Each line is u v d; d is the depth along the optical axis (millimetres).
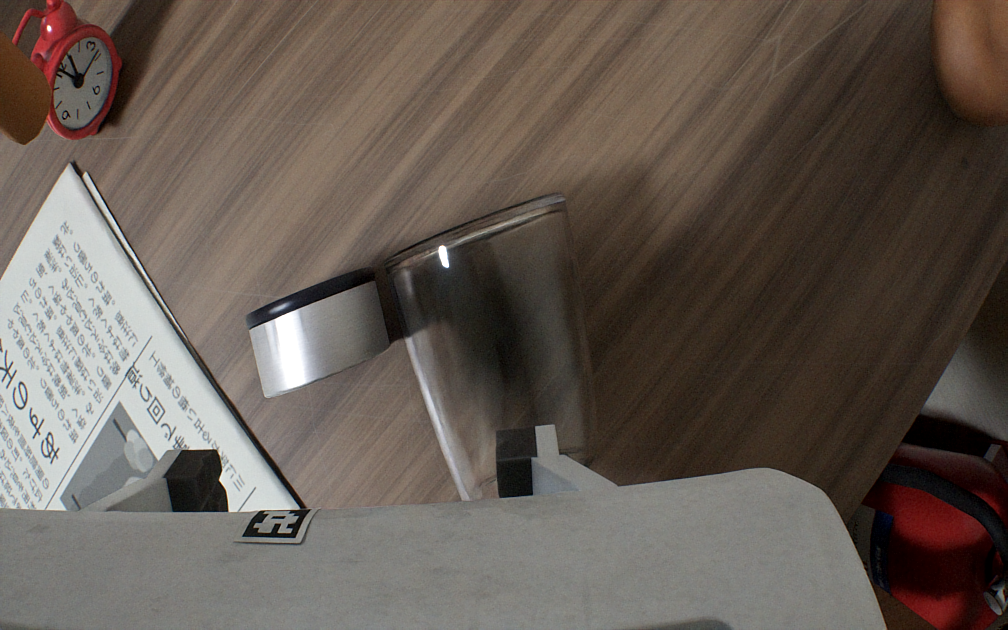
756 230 290
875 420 286
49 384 293
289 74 297
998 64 257
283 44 297
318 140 295
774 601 103
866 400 286
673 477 287
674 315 289
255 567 124
